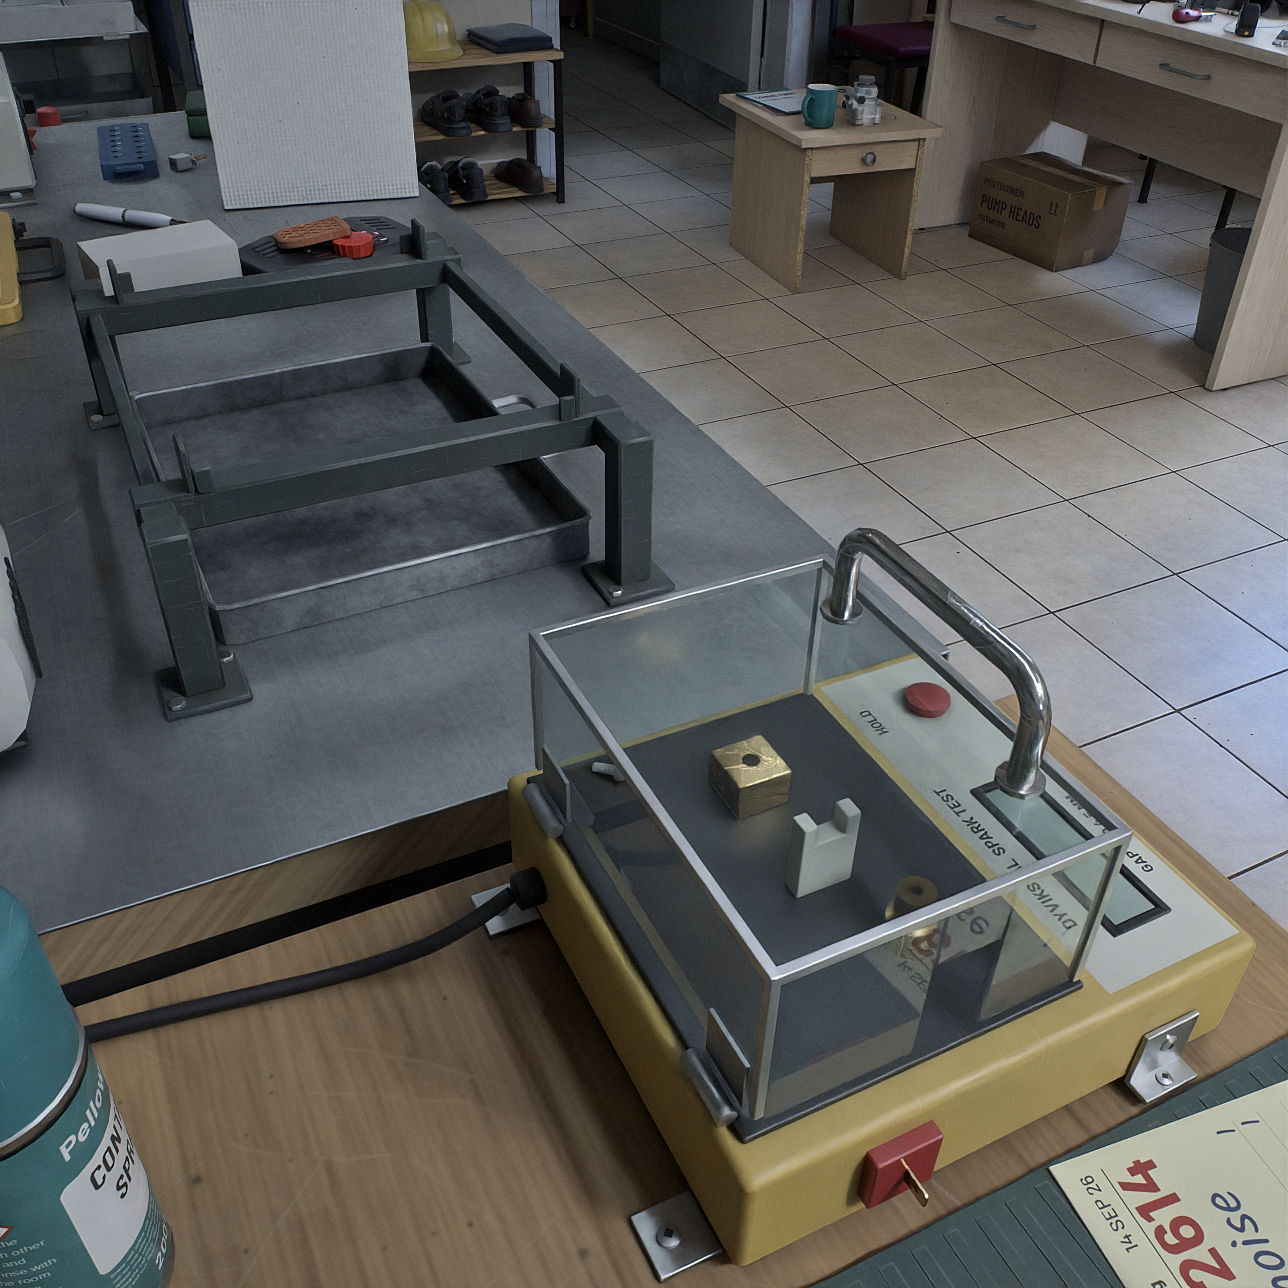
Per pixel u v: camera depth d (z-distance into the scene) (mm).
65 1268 315
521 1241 373
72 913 484
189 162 1297
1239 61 2647
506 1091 414
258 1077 416
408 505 742
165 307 767
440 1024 435
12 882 496
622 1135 402
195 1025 432
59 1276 315
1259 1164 392
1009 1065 368
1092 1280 363
